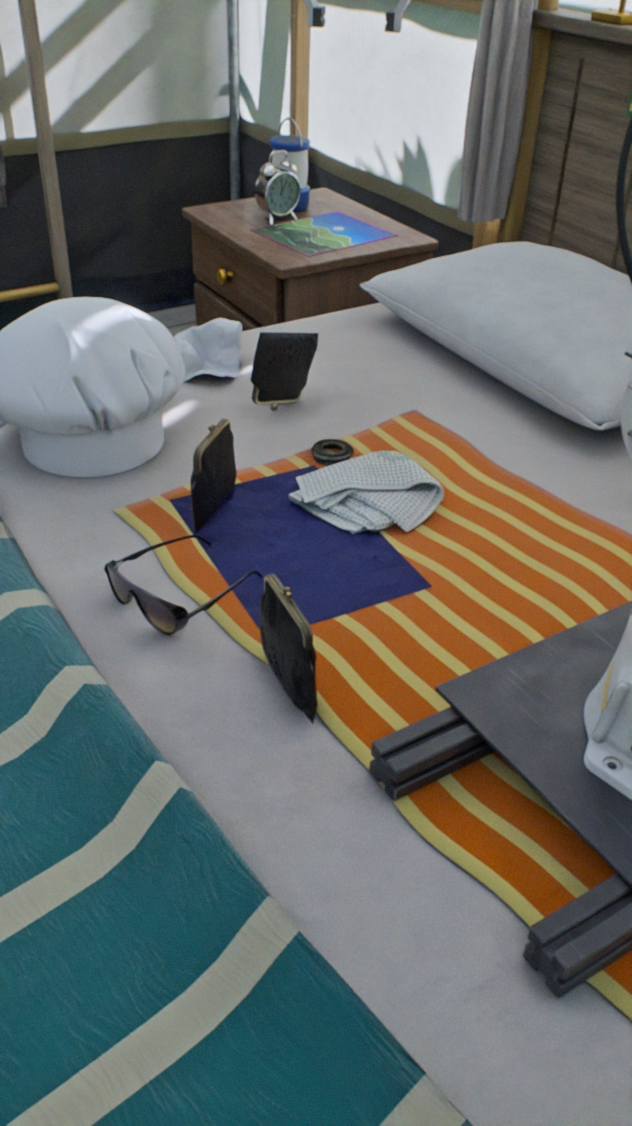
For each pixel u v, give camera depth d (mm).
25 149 2707
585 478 1291
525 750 823
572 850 796
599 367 1330
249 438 1354
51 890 749
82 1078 634
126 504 1208
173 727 900
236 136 2976
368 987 697
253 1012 662
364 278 2053
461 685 886
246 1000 668
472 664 979
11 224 2804
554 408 1368
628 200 1690
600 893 716
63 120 2721
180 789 766
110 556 1116
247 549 1130
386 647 997
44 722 871
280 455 1318
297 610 871
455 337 1514
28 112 2664
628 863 732
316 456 1291
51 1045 651
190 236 3118
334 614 1037
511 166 1840
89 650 983
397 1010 683
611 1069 654
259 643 995
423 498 1193
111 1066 641
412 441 1356
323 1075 625
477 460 1316
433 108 2206
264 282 2007
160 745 881
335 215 2219
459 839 801
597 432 1396
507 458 1328
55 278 2721
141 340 1213
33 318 1197
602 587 1091
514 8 1659
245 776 854
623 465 1322
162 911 724
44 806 813
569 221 1823
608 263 1772
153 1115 617
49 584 1070
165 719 908
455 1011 684
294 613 867
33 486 1236
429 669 971
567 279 1521
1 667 932
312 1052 633
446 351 1615
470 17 2021
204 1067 642
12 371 1161
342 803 833
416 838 805
